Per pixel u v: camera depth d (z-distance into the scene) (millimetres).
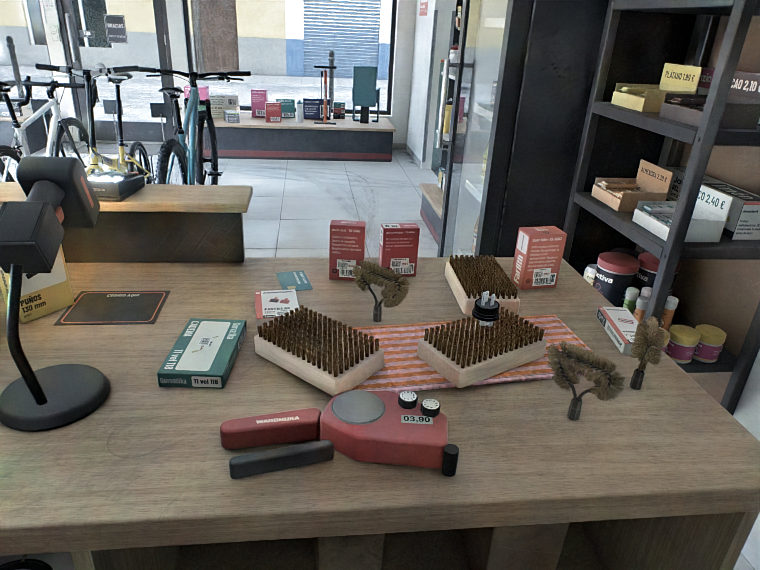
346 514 568
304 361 748
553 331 909
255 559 964
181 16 5910
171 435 651
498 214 1907
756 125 1299
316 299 985
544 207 1901
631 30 1684
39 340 823
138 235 1067
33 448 622
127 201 961
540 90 1731
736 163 1575
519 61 1688
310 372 738
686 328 1537
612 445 670
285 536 572
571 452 656
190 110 3564
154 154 5905
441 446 606
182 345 787
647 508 614
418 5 5992
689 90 1524
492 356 778
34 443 629
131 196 988
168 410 692
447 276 1075
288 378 765
